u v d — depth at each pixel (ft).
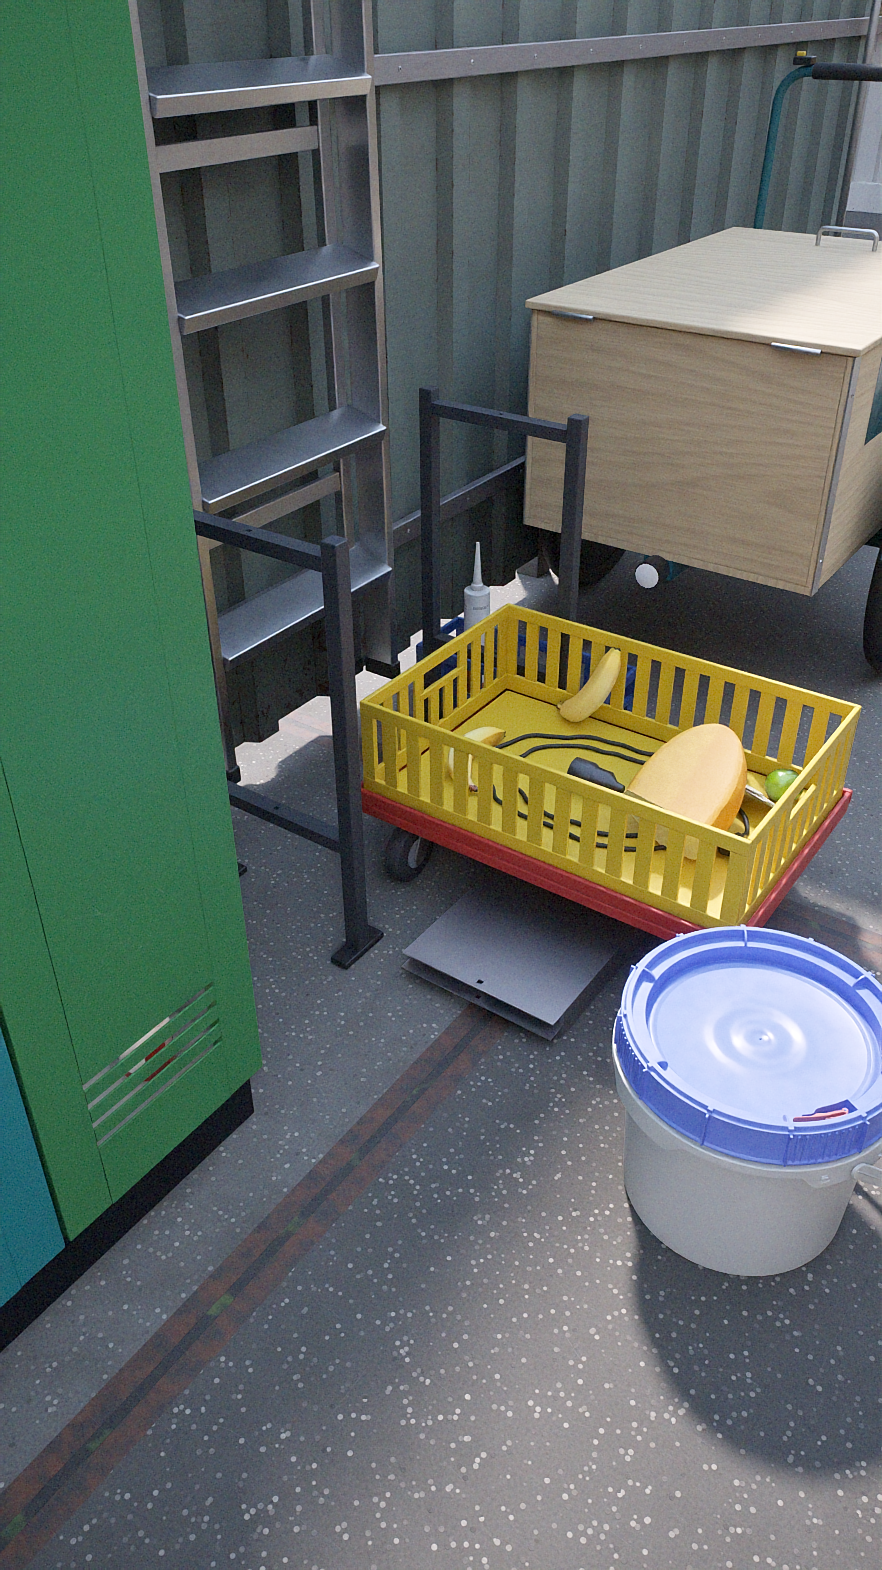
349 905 5.549
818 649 8.287
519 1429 3.842
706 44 8.467
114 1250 4.392
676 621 8.660
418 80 6.139
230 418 5.904
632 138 8.336
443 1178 4.648
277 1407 3.906
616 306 6.706
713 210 9.737
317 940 5.805
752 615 8.735
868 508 7.123
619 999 5.457
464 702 6.448
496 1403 3.912
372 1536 3.580
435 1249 4.388
